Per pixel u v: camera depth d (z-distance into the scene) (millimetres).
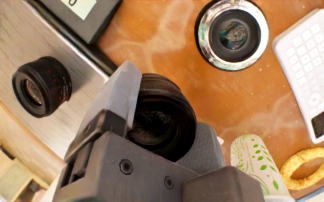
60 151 293
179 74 199
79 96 203
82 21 162
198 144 124
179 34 174
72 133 249
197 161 115
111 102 61
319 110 163
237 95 196
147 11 167
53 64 160
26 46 180
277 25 144
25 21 160
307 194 274
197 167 113
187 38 174
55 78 157
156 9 164
